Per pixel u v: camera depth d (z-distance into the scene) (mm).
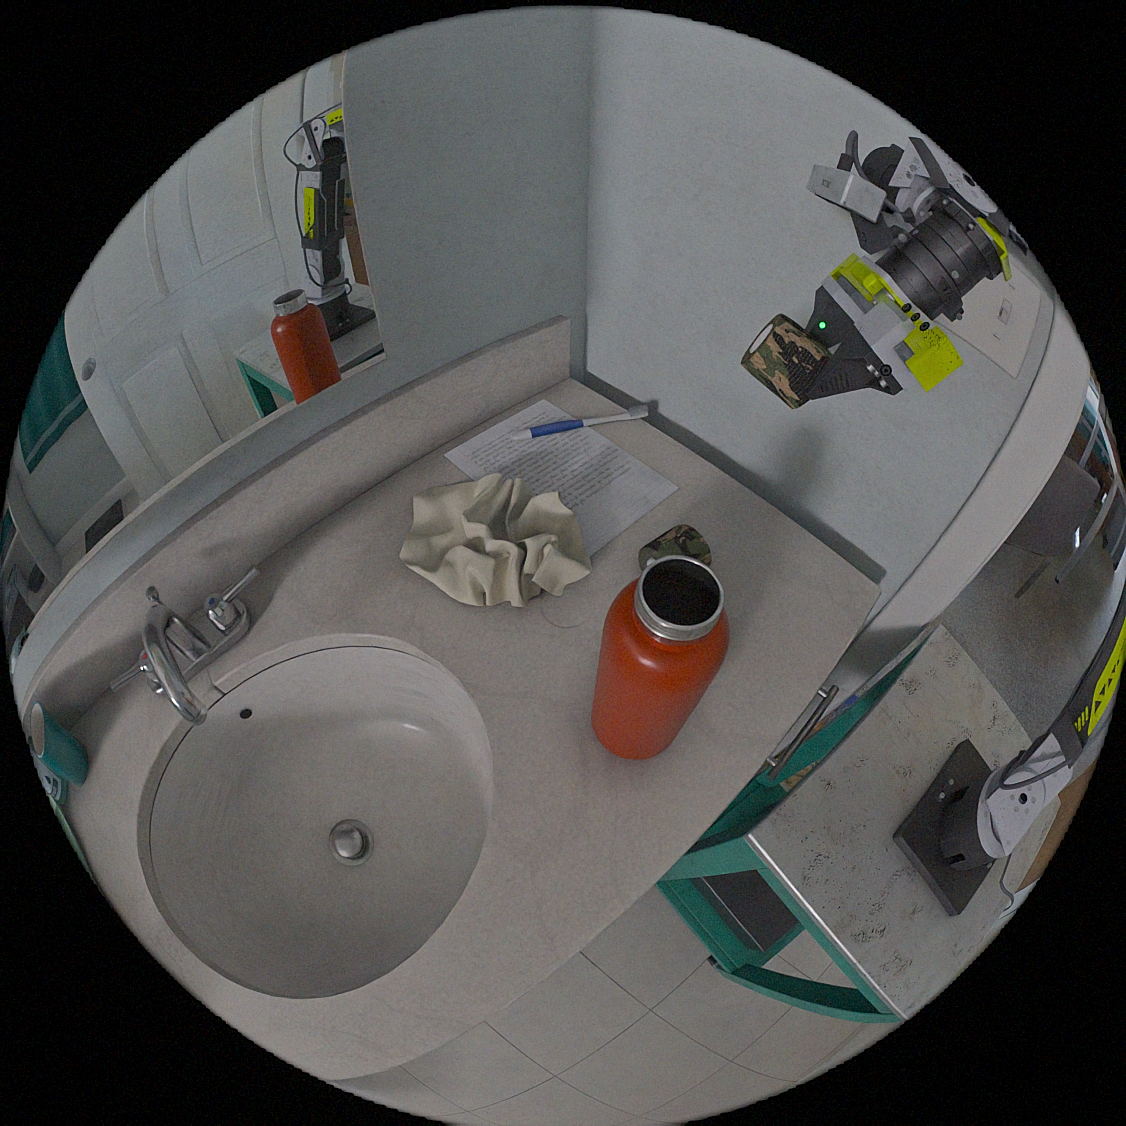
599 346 698
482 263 503
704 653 257
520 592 481
